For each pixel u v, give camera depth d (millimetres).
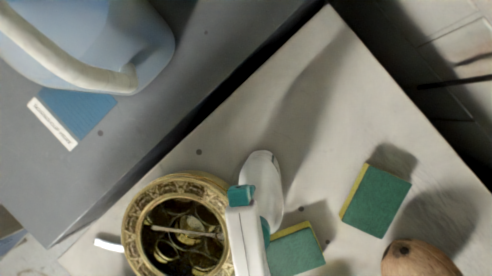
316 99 459
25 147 517
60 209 529
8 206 538
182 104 480
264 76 461
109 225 524
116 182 511
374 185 437
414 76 675
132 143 498
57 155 514
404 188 432
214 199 427
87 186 517
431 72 601
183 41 465
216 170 491
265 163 371
